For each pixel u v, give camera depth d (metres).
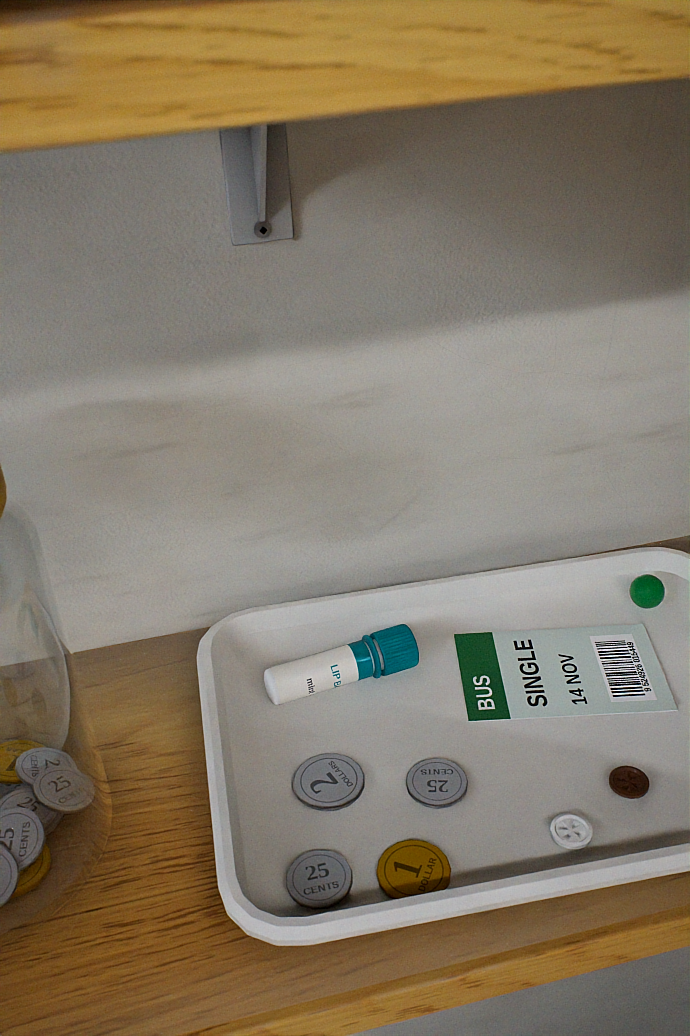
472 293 0.421
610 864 0.342
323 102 0.172
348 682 0.436
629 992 0.778
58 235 0.369
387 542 0.482
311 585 0.486
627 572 0.482
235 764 0.399
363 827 0.380
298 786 0.394
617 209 0.415
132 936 0.351
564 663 0.444
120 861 0.376
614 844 0.368
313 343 0.416
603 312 0.440
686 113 0.399
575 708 0.422
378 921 0.331
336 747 0.413
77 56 0.159
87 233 0.371
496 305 0.426
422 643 0.461
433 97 0.175
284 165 0.371
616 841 0.369
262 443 0.437
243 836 0.370
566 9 0.172
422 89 0.174
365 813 0.385
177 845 0.381
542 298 0.430
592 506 0.500
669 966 0.770
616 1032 0.809
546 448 0.474
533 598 0.476
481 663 0.447
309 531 0.468
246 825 0.376
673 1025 0.825
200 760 0.415
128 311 0.391
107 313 0.389
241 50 0.164
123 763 0.415
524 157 0.394
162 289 0.389
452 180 0.392
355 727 0.421
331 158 0.377
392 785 0.395
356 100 0.173
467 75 0.175
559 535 0.505
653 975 0.772
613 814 0.379
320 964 0.339
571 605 0.476
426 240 0.403
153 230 0.376
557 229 0.414
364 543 0.479
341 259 0.399
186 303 0.394
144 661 0.465
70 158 0.356
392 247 0.401
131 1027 0.324
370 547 0.482
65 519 0.435
